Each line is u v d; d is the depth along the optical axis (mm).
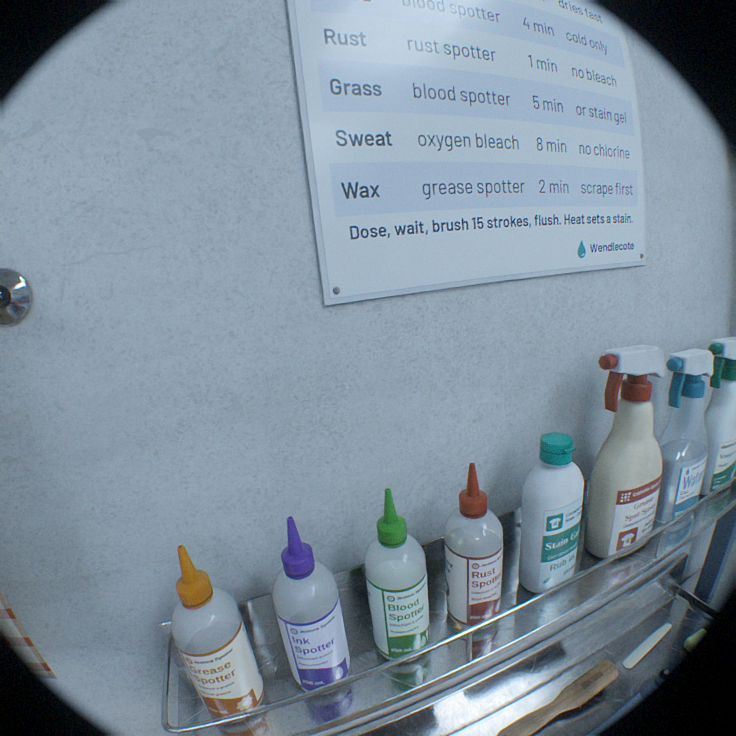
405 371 380
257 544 367
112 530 320
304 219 320
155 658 357
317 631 308
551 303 423
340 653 330
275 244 317
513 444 447
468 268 374
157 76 261
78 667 332
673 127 440
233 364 326
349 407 369
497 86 345
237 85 281
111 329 290
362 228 333
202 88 274
